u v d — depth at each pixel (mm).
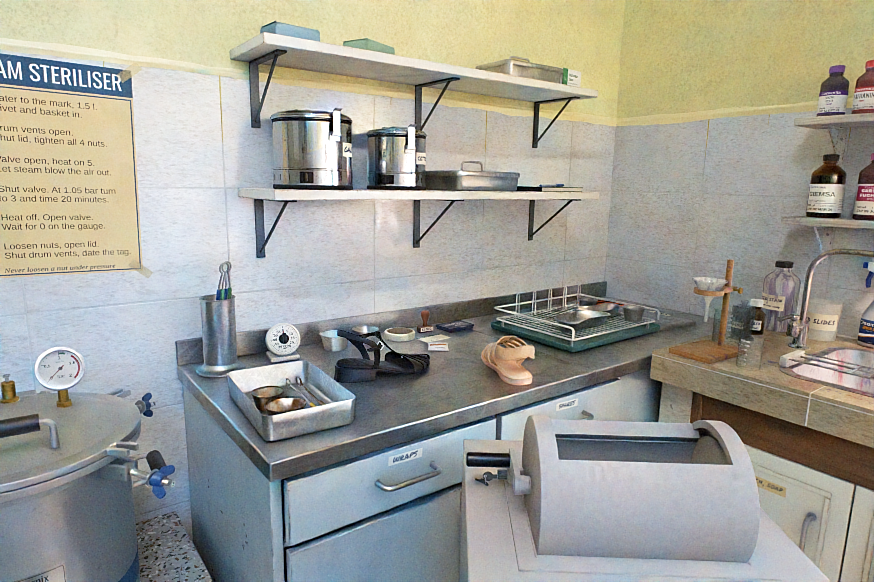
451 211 1762
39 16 1099
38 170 1126
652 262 2105
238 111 1337
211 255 1353
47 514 785
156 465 978
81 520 824
